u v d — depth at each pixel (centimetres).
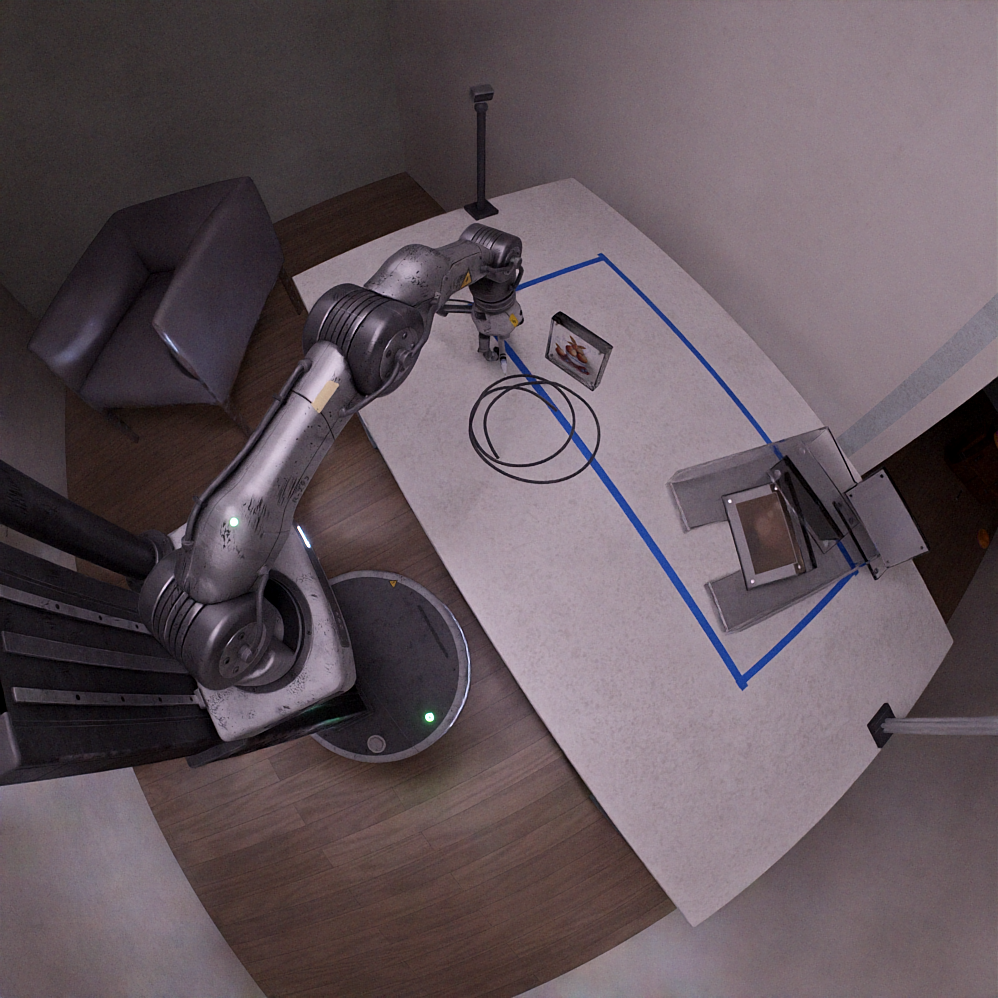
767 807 54.1
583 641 63.7
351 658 51.2
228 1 92.4
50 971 35.8
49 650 23.5
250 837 109.1
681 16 54.5
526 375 78.4
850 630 64.5
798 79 47.1
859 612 65.6
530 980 95.2
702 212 86.8
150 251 121.4
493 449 73.1
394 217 207.7
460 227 93.6
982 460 149.3
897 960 40.3
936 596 146.0
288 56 129.9
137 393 121.8
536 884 110.1
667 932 95.7
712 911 47.7
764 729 58.9
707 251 92.7
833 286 68.3
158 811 107.4
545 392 77.9
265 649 39.8
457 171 174.9
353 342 35.8
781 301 82.0
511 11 86.0
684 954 81.8
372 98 172.7
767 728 58.9
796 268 73.9
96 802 85.7
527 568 67.2
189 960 72.2
